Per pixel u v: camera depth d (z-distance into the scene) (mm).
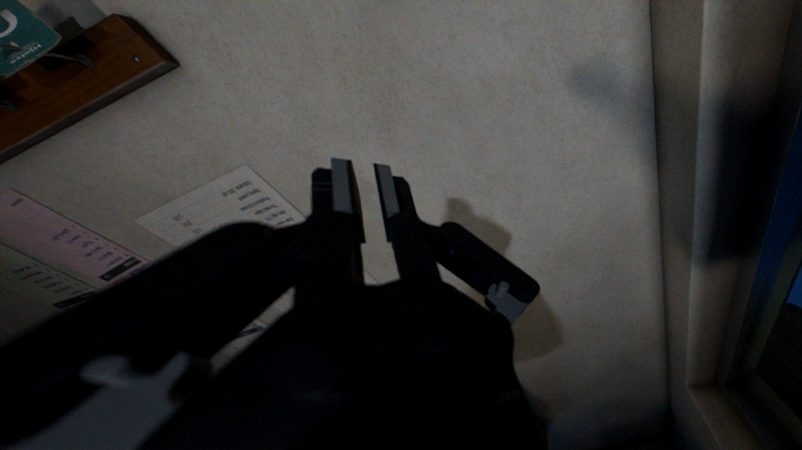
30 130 318
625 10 318
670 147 381
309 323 56
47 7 270
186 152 363
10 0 229
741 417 650
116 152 355
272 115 347
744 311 484
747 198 369
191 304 53
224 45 301
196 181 387
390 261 514
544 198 463
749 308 478
